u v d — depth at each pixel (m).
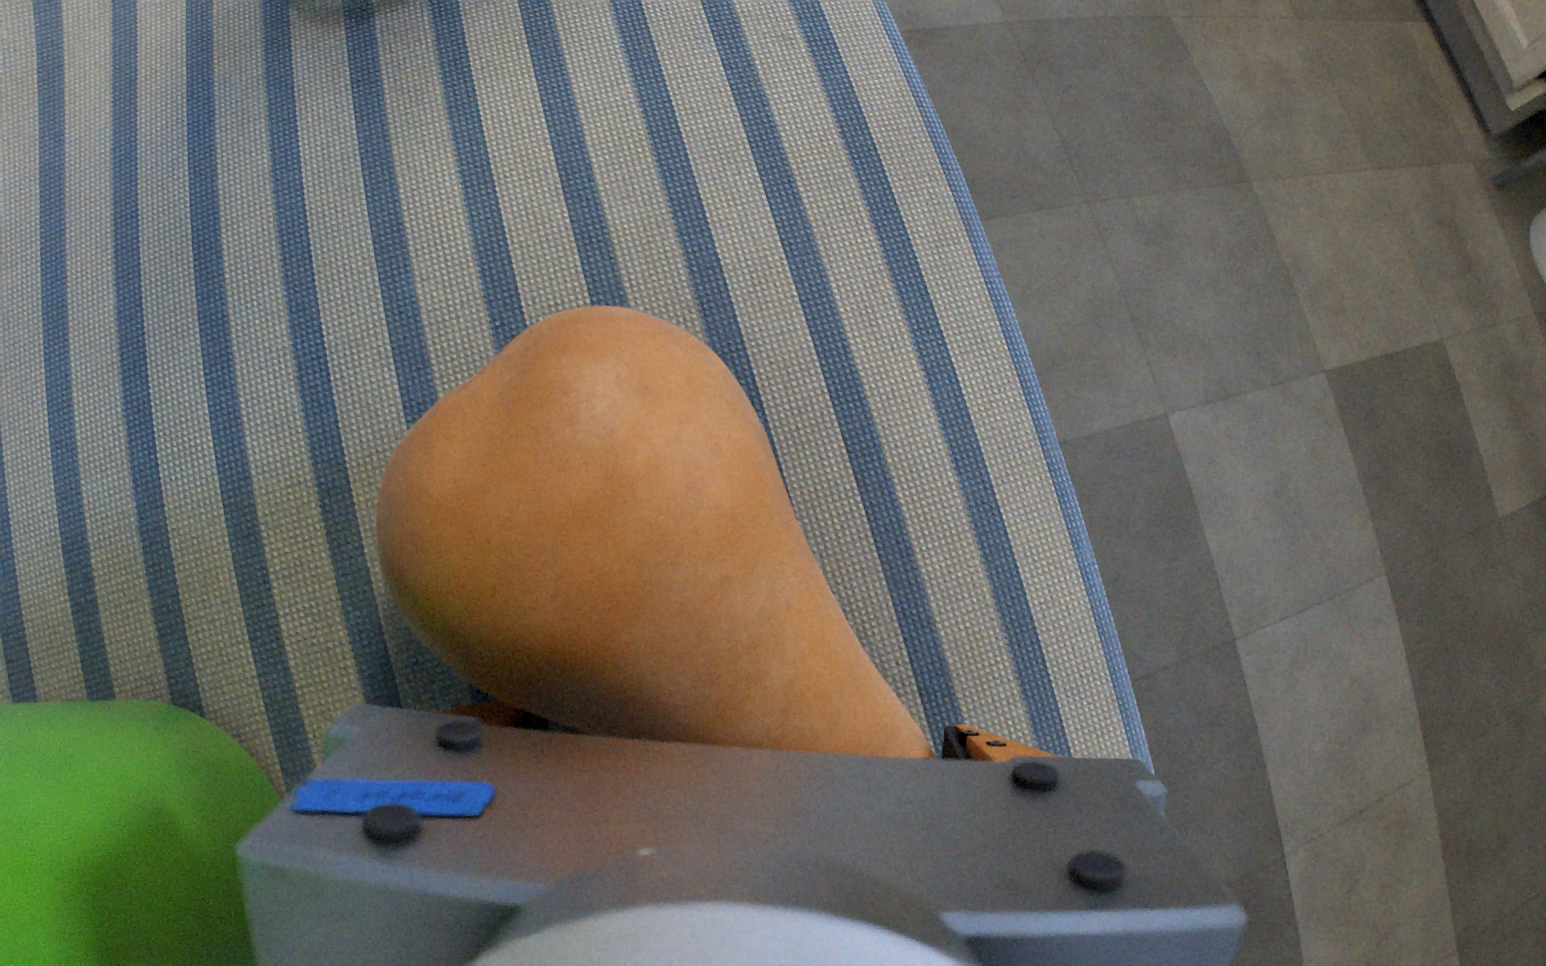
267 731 0.175
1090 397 1.155
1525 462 1.272
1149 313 1.187
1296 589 1.163
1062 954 0.084
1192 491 1.158
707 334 0.200
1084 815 0.106
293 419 0.185
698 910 0.064
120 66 0.189
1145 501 1.146
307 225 0.191
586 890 0.077
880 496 0.200
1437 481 1.230
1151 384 1.172
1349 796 1.134
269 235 0.189
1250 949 1.082
